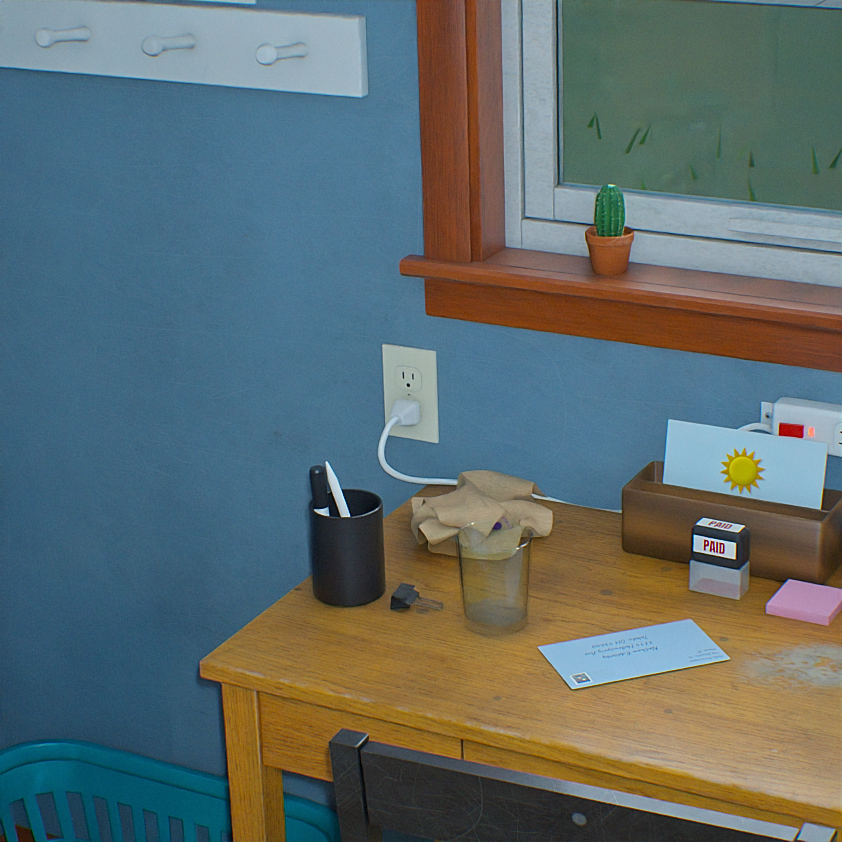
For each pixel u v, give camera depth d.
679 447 2.282
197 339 2.592
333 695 2.008
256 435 2.599
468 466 2.467
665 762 1.867
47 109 2.582
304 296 2.495
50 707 2.933
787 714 1.939
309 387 2.536
